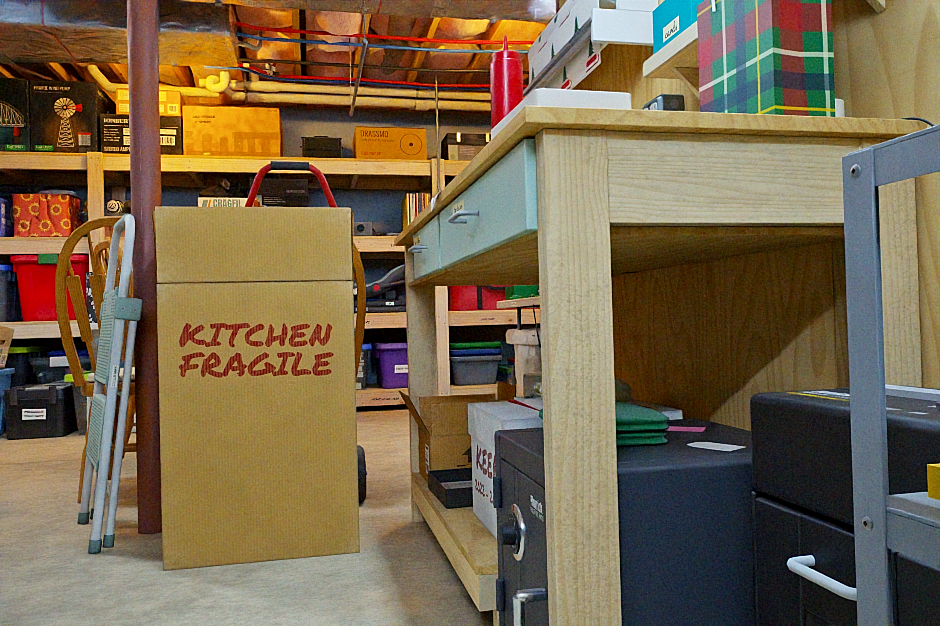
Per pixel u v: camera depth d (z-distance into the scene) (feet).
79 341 17.667
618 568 3.144
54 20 12.105
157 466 7.455
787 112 3.337
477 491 5.732
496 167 3.708
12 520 8.101
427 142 19.552
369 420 15.613
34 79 17.093
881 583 1.734
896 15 3.621
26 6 12.024
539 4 11.850
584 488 3.118
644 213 3.213
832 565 2.568
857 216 1.781
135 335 7.071
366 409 17.619
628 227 3.316
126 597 5.676
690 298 5.649
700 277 5.497
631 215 3.200
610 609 3.133
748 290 4.899
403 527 7.403
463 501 6.090
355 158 17.549
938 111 3.394
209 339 6.379
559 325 3.108
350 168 17.091
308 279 6.564
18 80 15.686
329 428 6.583
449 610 5.249
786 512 2.813
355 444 6.626
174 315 6.319
